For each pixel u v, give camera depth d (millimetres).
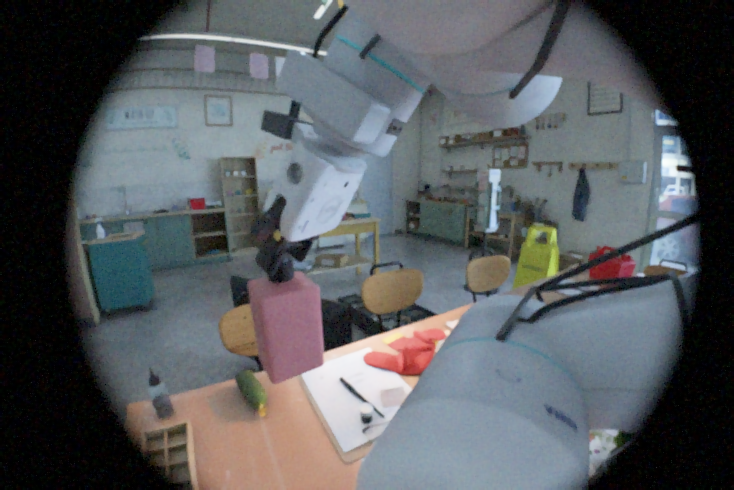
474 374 148
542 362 158
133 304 2639
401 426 130
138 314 2640
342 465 497
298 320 355
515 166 4849
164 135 4238
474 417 118
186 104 4314
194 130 4468
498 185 3067
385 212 6826
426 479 101
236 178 4970
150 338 2216
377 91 222
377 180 6542
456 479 95
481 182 3068
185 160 4489
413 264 4412
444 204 5828
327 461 505
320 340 381
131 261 2573
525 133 4599
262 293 337
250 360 2008
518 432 109
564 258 4005
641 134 3128
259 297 329
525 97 167
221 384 709
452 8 76
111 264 2470
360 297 2809
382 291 1440
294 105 303
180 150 4416
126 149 3967
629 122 3230
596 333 163
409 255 4957
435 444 108
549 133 4240
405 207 7109
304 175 262
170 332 2339
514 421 115
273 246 313
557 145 4162
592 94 3566
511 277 3767
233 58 4531
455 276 3837
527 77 110
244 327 1059
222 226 4997
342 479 468
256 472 470
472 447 103
